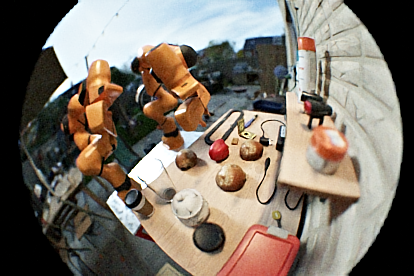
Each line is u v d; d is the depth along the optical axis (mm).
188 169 463
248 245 165
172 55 243
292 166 135
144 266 524
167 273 494
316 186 98
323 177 102
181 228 264
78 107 273
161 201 349
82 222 461
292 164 138
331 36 93
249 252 151
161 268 542
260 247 154
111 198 513
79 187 643
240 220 261
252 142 431
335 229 70
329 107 142
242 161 445
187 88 270
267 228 182
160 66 245
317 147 108
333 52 119
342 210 77
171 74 269
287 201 265
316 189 96
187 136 976
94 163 311
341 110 148
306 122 215
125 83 5184
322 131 114
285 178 124
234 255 150
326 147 93
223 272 120
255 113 789
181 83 290
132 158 1564
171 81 282
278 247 141
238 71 6043
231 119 771
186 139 939
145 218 293
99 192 1373
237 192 338
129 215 423
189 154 460
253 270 114
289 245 134
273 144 486
